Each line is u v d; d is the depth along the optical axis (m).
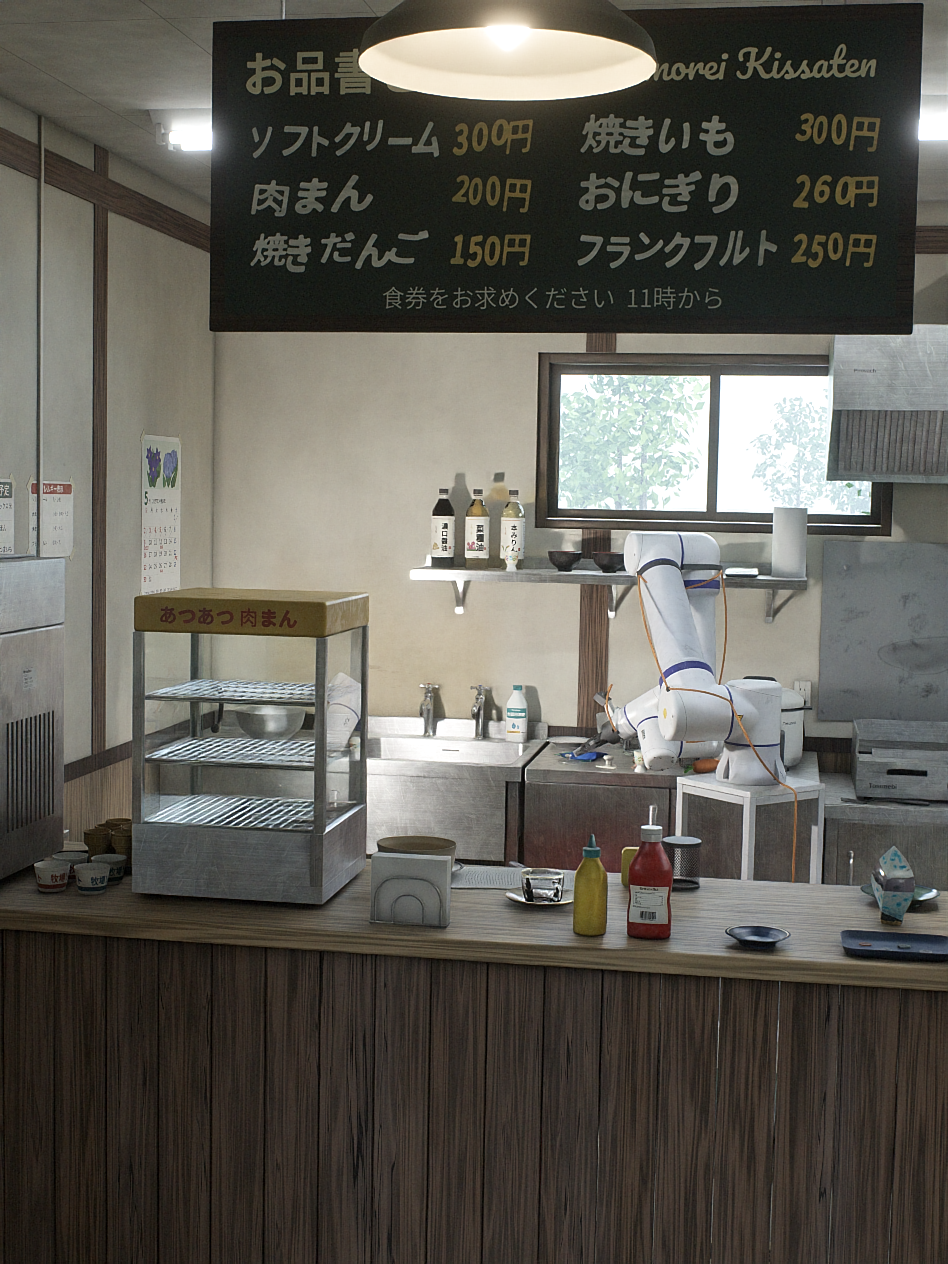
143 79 4.234
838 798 5.394
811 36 2.991
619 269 3.077
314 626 3.358
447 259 3.128
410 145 3.125
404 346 6.054
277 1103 3.315
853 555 5.835
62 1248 3.415
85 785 5.144
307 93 3.150
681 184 3.048
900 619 5.824
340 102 3.141
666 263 3.062
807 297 3.025
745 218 3.033
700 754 5.324
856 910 3.484
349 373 6.095
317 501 6.148
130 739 5.491
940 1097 3.097
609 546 5.978
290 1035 3.300
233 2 3.549
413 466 6.079
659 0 3.476
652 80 3.043
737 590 5.917
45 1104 3.398
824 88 2.994
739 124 3.023
